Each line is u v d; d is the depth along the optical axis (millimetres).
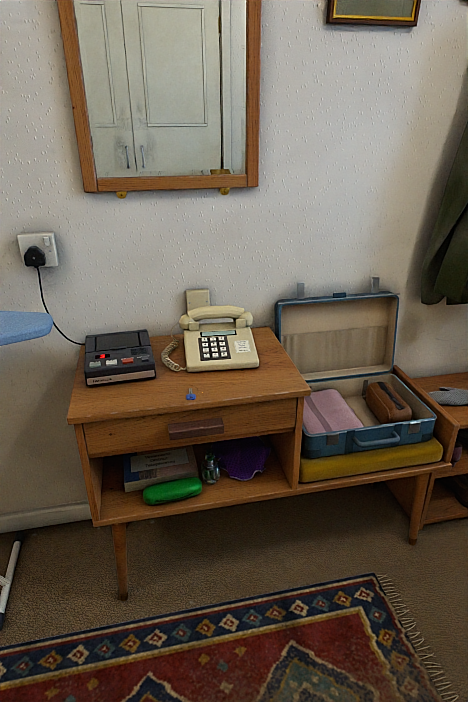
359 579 1469
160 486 1265
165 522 1679
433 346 1690
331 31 1181
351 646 1285
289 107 1238
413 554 1557
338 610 1378
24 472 1559
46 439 1522
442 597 1420
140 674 1222
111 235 1286
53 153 1170
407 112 1309
